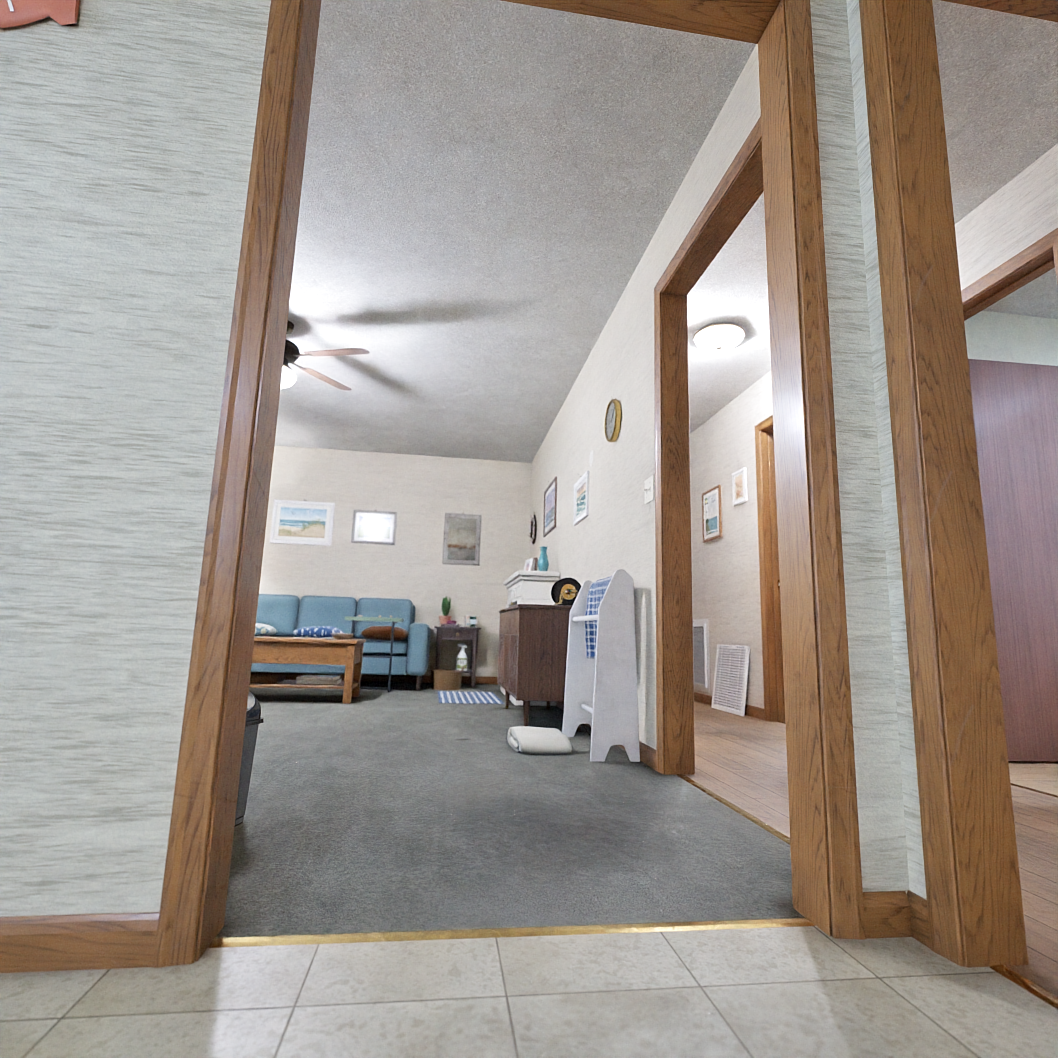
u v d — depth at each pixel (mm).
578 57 2023
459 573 6530
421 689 5549
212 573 1061
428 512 6592
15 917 945
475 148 2418
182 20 1239
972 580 1146
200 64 1229
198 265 1160
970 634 1127
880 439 1297
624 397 3260
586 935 1095
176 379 1119
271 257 1177
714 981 961
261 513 1179
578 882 1329
